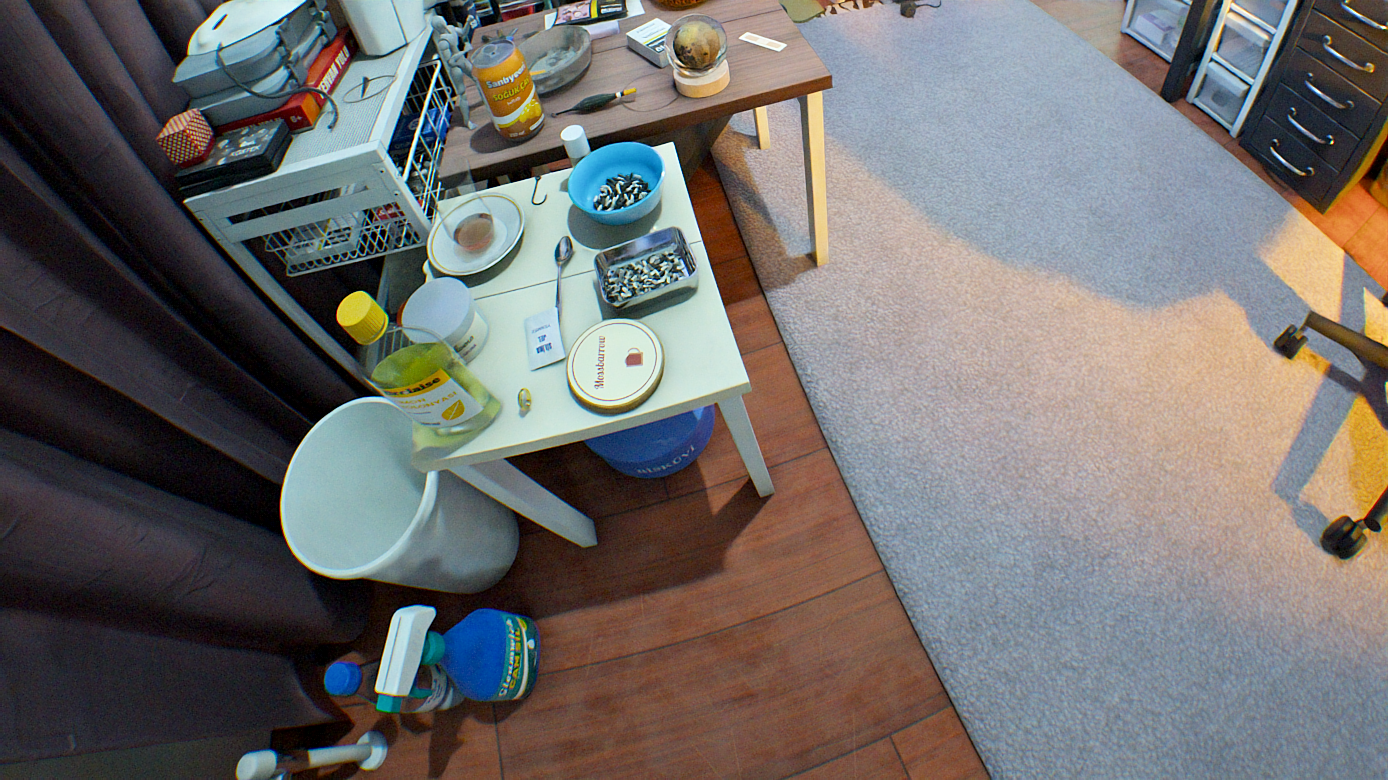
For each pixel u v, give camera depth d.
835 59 1.511
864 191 1.121
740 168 1.179
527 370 0.413
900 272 0.959
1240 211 1.017
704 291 0.489
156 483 0.296
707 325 0.460
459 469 0.372
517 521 0.593
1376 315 0.761
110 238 0.339
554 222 0.552
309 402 0.561
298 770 0.237
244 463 0.360
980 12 1.718
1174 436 0.669
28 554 0.154
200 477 0.348
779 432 0.733
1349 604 0.413
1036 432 0.707
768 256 0.993
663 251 0.521
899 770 0.369
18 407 0.202
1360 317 0.766
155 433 0.311
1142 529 0.567
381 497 0.501
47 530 0.167
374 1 0.575
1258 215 1.003
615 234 0.542
